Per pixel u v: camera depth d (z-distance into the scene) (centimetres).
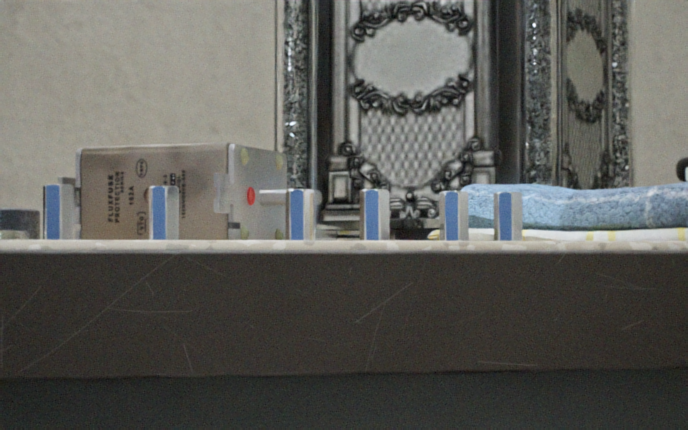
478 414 40.6
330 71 80.6
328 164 80.4
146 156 49.4
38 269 33.8
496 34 77.2
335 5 80.5
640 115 112.5
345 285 35.2
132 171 49.5
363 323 35.3
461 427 40.5
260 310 34.8
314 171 81.1
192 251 34.5
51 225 37.5
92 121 104.0
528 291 36.2
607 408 41.4
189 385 39.0
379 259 35.4
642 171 112.4
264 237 50.8
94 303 34.0
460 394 40.5
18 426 38.1
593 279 36.5
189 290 34.5
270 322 34.8
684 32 113.4
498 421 40.7
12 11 103.1
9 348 33.6
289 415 39.5
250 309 34.7
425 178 78.4
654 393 41.7
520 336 36.1
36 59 103.3
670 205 56.6
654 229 57.1
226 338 34.6
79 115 103.8
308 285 35.0
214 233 48.6
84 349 33.9
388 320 35.4
